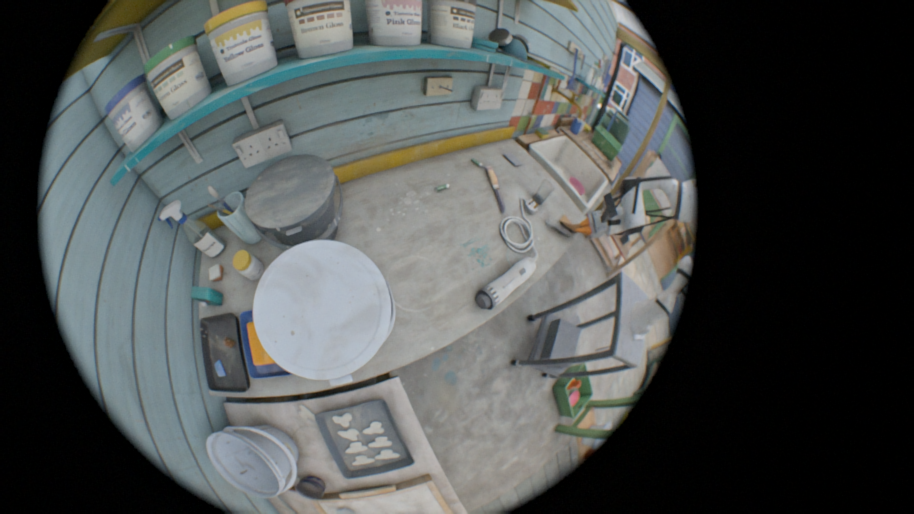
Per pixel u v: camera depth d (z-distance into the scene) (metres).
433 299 0.439
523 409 0.576
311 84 0.423
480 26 0.378
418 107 0.578
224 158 0.469
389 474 0.201
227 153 0.463
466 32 0.274
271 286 0.293
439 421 0.692
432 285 0.460
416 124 0.627
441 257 0.503
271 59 0.251
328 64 0.245
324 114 0.500
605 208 0.347
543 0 0.225
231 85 0.249
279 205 0.398
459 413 0.702
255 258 0.486
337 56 0.242
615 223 0.293
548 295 1.047
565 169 0.924
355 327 0.251
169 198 0.454
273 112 0.440
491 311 0.396
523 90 0.619
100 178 0.169
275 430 0.283
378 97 0.512
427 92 0.521
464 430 0.610
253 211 0.394
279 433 0.276
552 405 0.488
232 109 0.384
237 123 0.417
